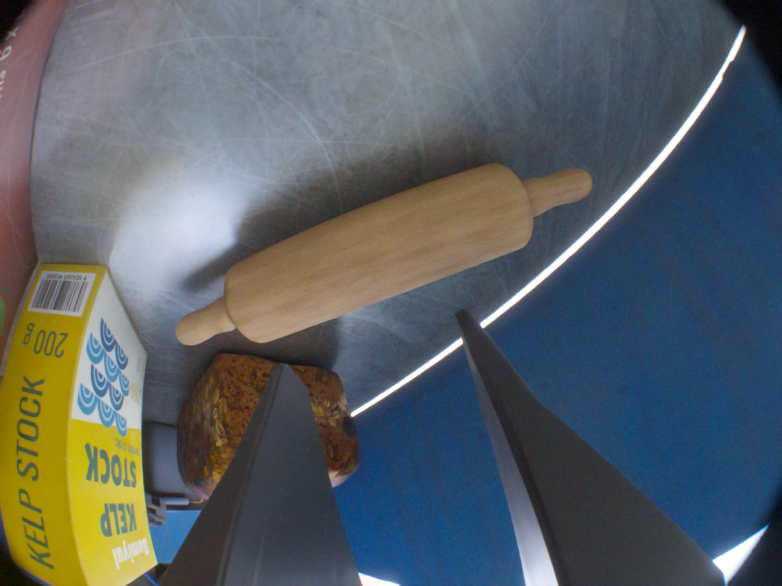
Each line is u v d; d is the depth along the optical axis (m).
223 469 0.148
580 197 0.113
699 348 0.103
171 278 0.130
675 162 0.119
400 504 0.326
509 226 0.104
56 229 0.075
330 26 0.063
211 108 0.074
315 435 0.070
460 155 0.117
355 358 0.270
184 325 0.128
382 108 0.093
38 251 0.076
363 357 0.273
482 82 0.089
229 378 0.182
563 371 0.197
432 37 0.072
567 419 0.185
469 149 0.116
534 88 0.092
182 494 0.288
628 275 0.160
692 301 0.113
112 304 0.115
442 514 0.265
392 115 0.096
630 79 0.082
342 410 0.237
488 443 0.243
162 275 0.126
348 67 0.077
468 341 0.053
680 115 0.097
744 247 0.072
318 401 0.225
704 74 0.058
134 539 0.076
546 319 0.219
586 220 0.180
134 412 0.135
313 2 0.055
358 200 0.126
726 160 0.075
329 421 0.220
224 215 0.112
